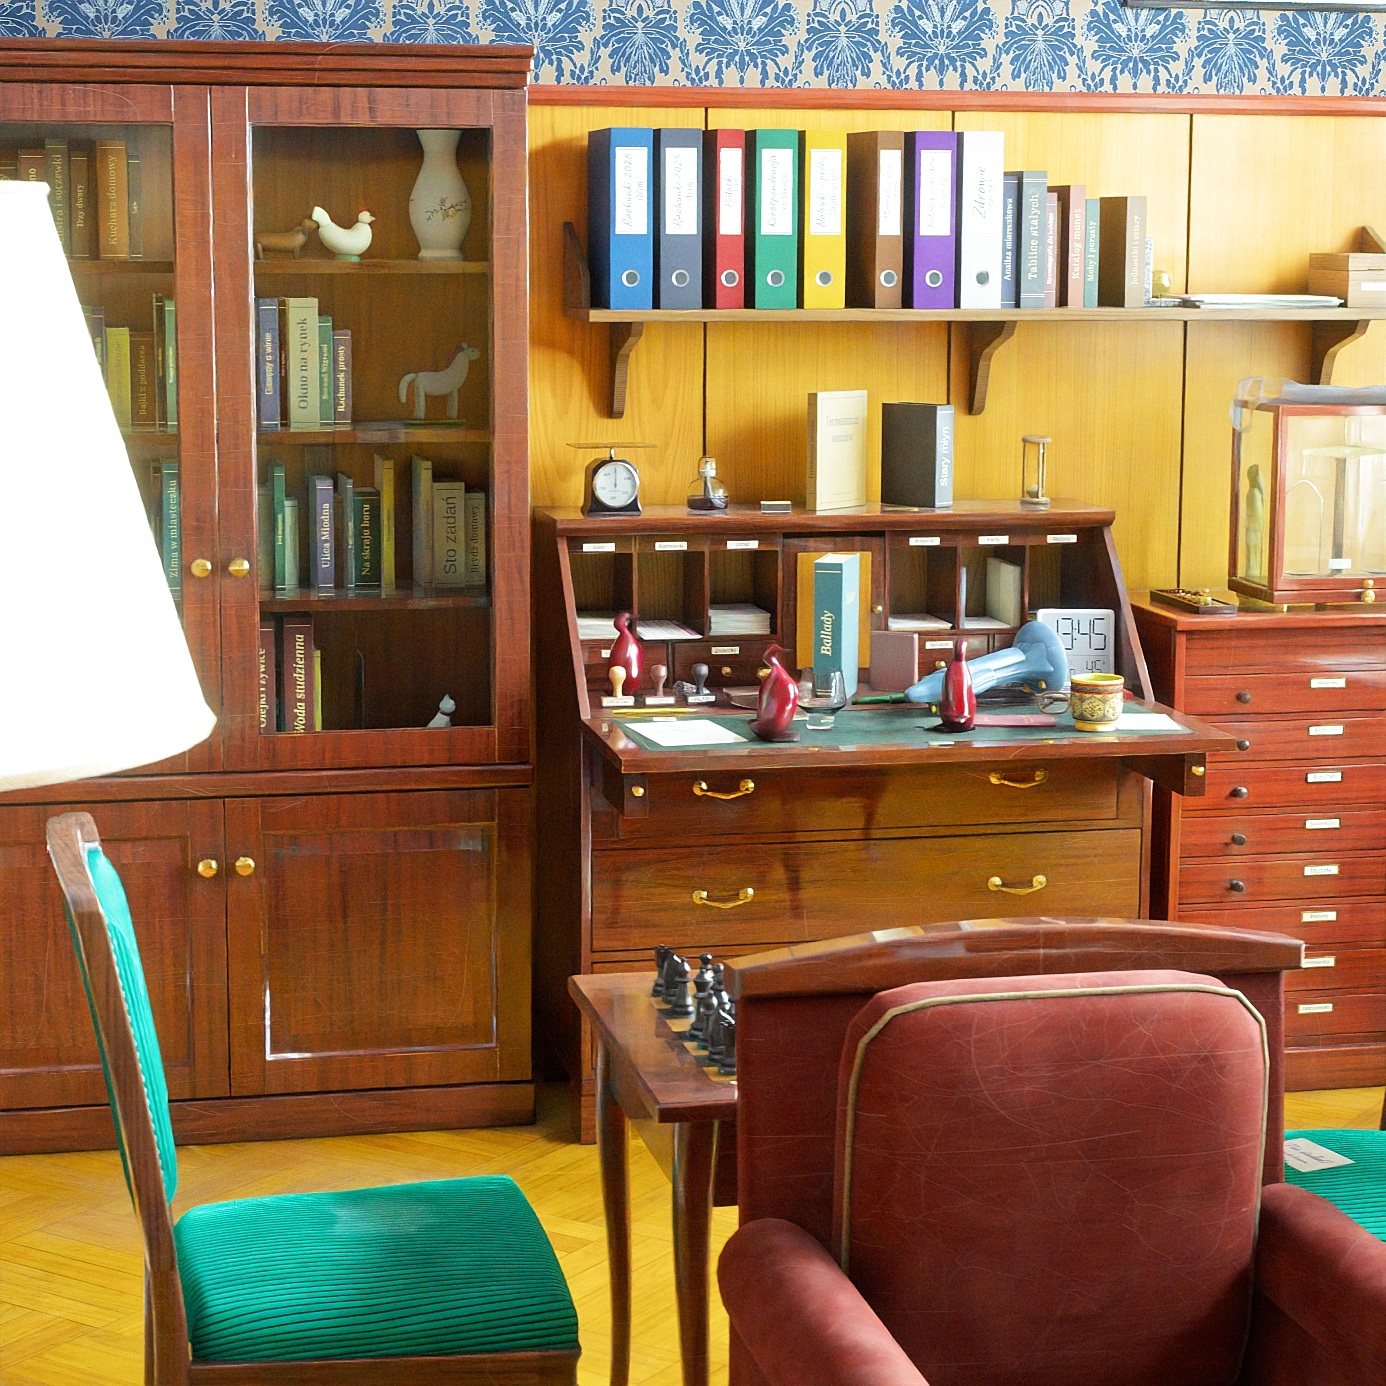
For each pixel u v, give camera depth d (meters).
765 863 5.237
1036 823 5.334
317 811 5.185
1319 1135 3.641
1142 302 5.551
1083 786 5.341
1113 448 5.797
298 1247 3.229
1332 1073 5.585
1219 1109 2.891
